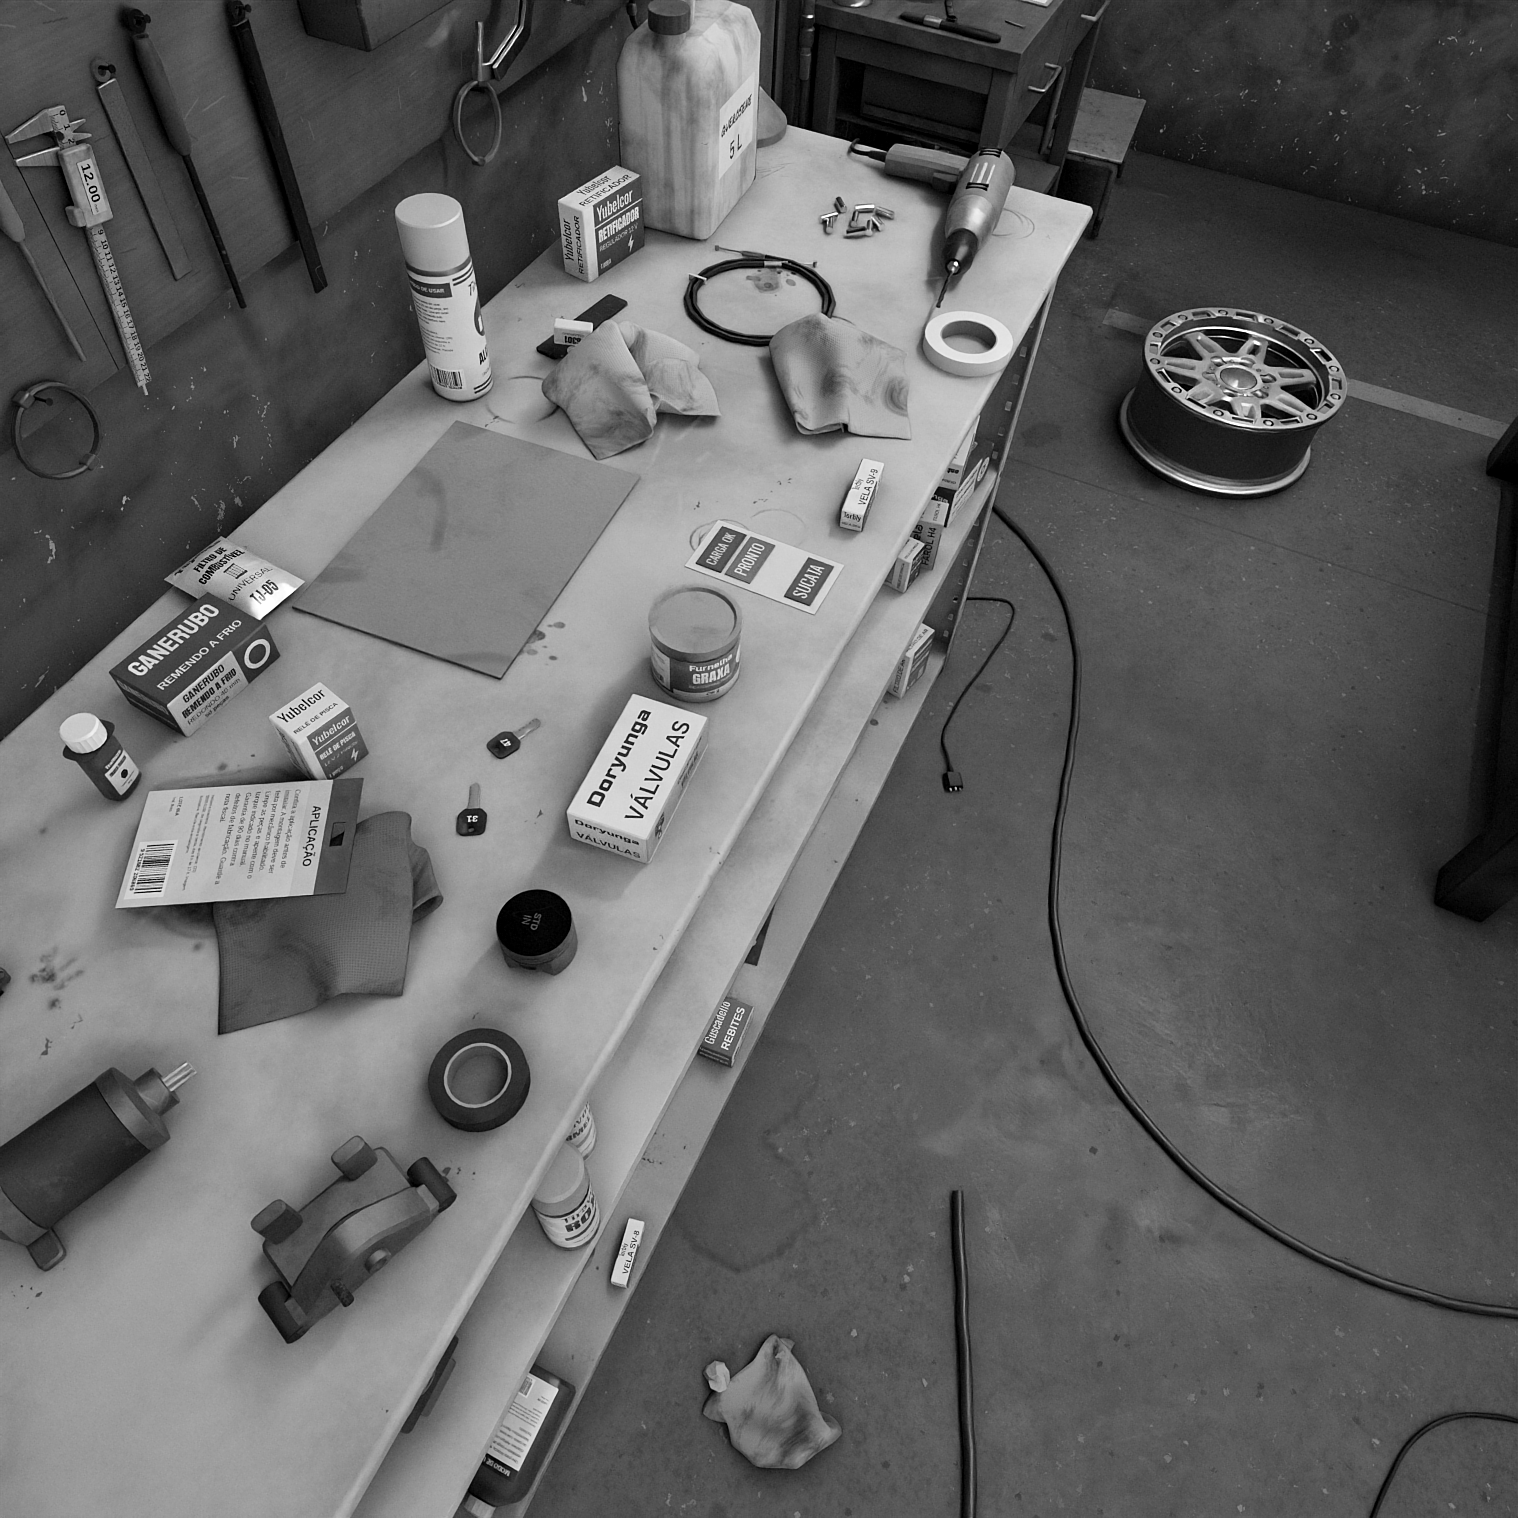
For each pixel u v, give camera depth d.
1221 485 2.607
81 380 0.968
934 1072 1.776
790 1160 1.686
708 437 1.195
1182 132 3.501
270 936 0.822
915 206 1.494
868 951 1.895
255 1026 0.794
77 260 0.923
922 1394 1.512
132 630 1.004
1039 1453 1.478
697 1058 1.722
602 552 1.087
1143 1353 1.553
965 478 1.725
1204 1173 1.701
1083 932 1.934
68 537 1.081
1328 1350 1.565
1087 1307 1.584
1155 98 3.464
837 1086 1.756
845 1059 1.782
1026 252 1.439
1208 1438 1.496
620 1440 1.466
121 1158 0.701
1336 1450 1.495
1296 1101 1.774
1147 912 1.962
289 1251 0.694
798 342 1.238
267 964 0.813
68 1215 0.716
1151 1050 1.813
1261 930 1.951
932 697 2.227
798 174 1.530
